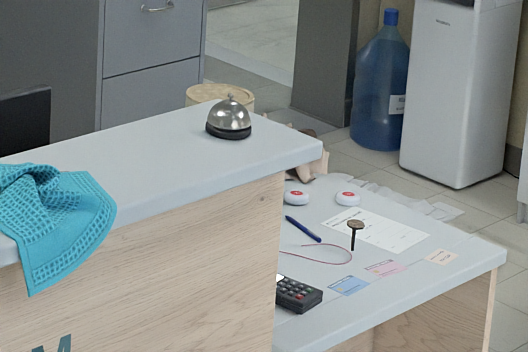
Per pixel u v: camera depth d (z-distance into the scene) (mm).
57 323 2388
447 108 5866
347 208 3479
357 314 2982
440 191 5917
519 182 5631
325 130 6438
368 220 3422
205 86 3314
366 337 3607
